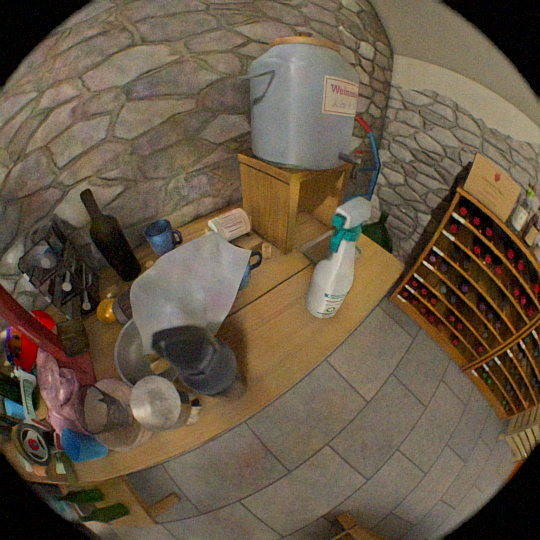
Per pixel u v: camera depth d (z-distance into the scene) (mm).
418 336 1139
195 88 372
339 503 478
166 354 150
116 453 199
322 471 650
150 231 534
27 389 152
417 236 1230
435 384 881
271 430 836
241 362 365
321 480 610
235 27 257
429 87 536
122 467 179
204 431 271
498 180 394
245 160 464
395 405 854
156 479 550
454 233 775
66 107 176
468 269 750
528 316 367
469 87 301
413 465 540
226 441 785
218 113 470
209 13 181
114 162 378
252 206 564
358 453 696
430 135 760
